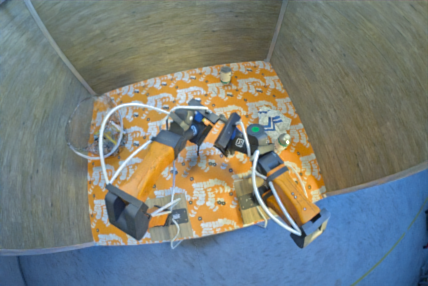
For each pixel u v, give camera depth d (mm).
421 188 1398
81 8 405
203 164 820
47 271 1058
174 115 462
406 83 222
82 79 798
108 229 693
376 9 201
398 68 234
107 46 681
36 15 260
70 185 622
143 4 537
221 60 1027
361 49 354
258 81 1011
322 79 629
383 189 1494
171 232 688
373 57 318
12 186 261
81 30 514
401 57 205
